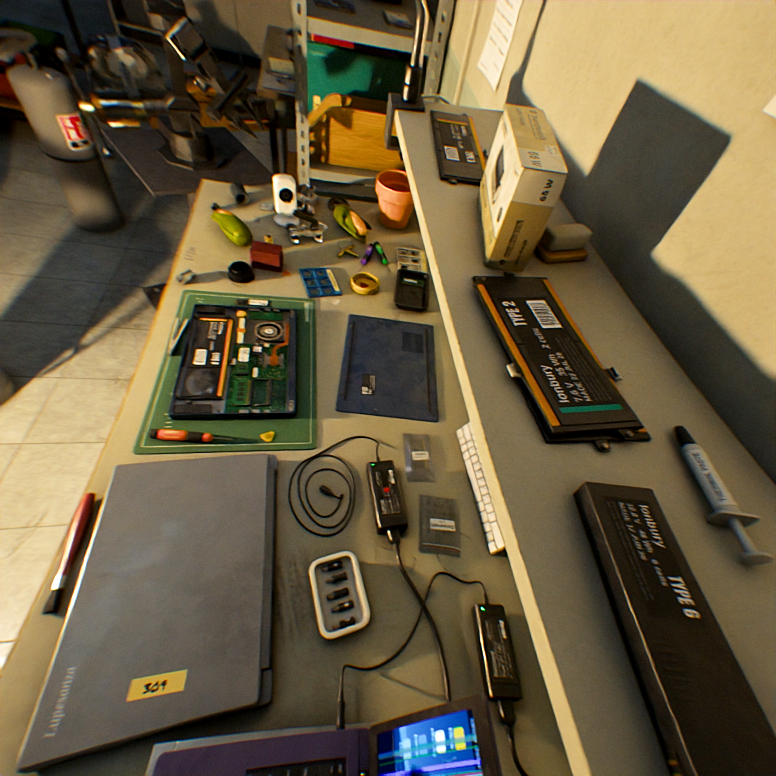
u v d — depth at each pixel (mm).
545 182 434
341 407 921
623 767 227
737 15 431
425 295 1214
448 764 427
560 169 435
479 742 400
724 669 244
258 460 785
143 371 909
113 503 705
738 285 403
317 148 1488
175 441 814
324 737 535
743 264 400
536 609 265
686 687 235
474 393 371
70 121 2082
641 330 465
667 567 274
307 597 678
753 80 409
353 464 838
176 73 1463
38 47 2001
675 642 248
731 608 286
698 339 435
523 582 280
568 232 520
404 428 914
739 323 400
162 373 910
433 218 561
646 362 432
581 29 659
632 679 251
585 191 617
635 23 554
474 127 767
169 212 2638
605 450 347
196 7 4022
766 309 380
